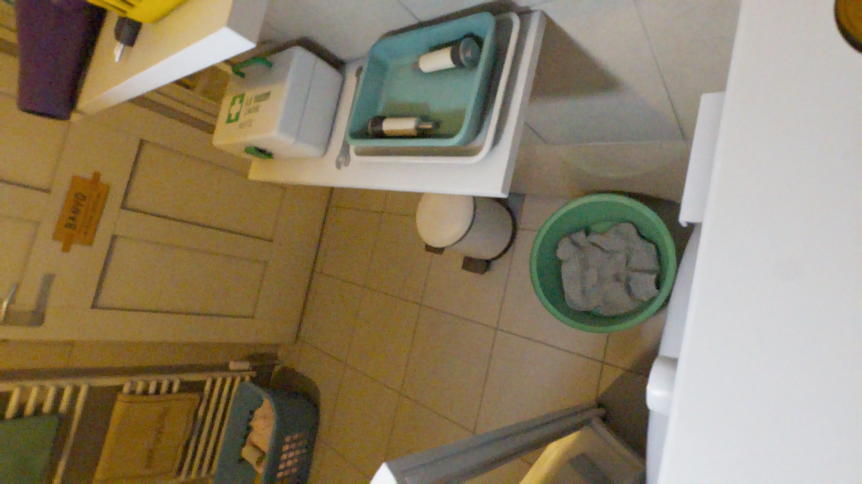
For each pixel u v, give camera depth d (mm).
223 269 1670
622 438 1006
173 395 1587
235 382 1797
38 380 1310
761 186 260
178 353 1691
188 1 274
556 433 780
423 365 1440
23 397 1348
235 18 217
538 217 1280
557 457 952
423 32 513
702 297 267
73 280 1303
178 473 1747
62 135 1264
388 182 559
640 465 855
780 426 231
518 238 1309
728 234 265
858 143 235
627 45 486
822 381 224
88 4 498
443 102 513
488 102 471
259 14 226
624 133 721
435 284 1485
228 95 755
